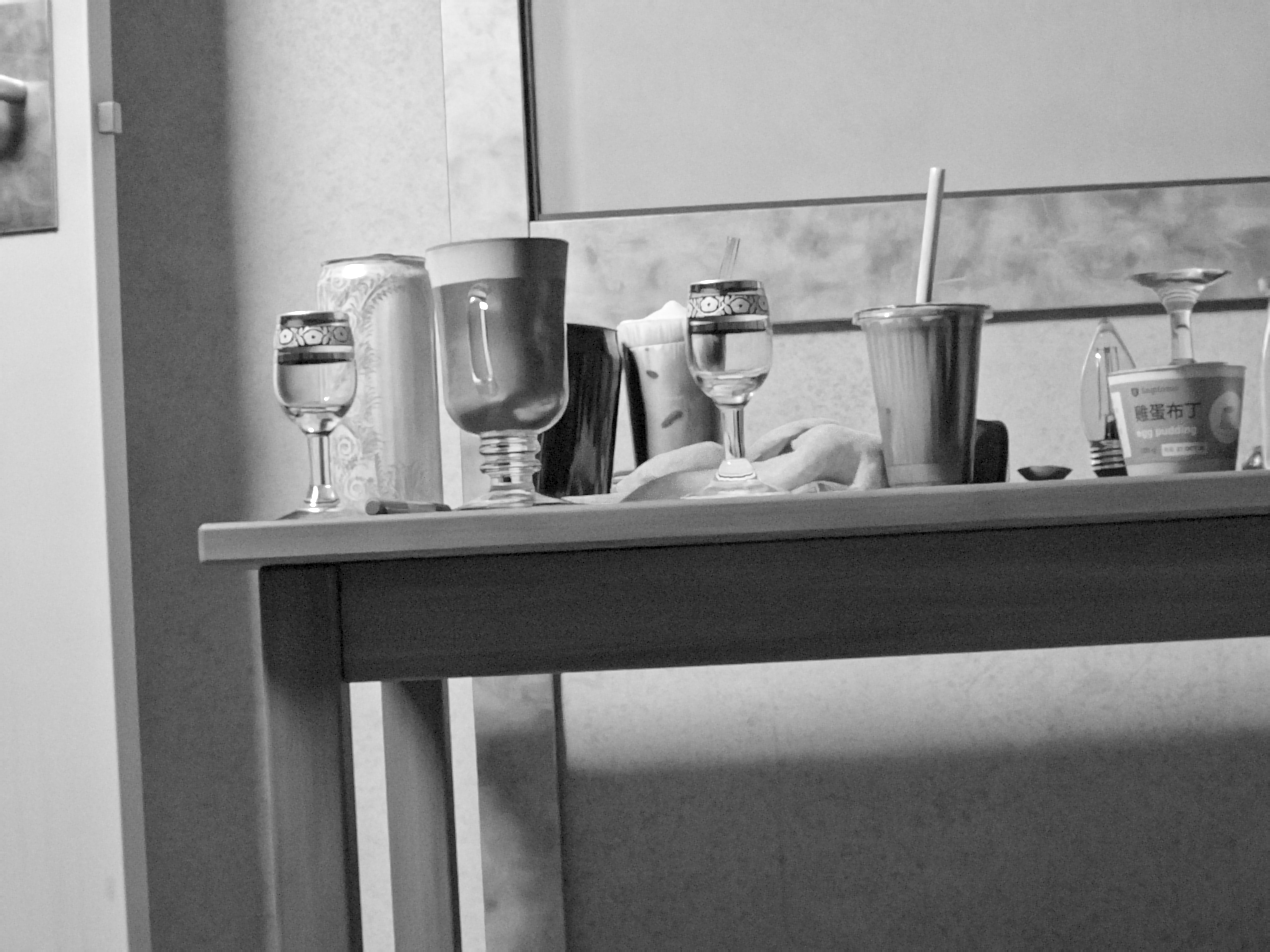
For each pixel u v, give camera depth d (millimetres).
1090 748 2276
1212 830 2269
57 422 2106
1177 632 1680
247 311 2358
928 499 1655
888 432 1734
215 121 2365
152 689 2352
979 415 2289
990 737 2280
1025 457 2286
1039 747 2278
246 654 2349
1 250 2121
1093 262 2277
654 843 2291
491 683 2289
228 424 2356
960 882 2278
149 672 2352
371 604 1705
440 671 1701
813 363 2297
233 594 2351
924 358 1719
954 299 2282
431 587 1703
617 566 1698
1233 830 2268
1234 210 2273
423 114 2356
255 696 2347
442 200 2353
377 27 2361
